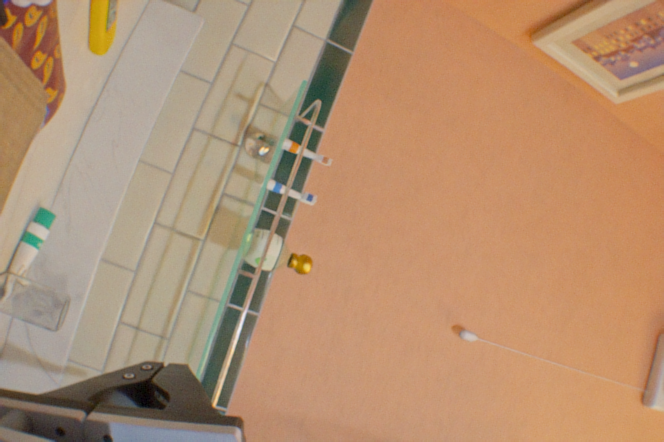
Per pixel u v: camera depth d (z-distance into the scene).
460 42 0.876
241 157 0.713
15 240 0.492
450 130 0.854
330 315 0.757
